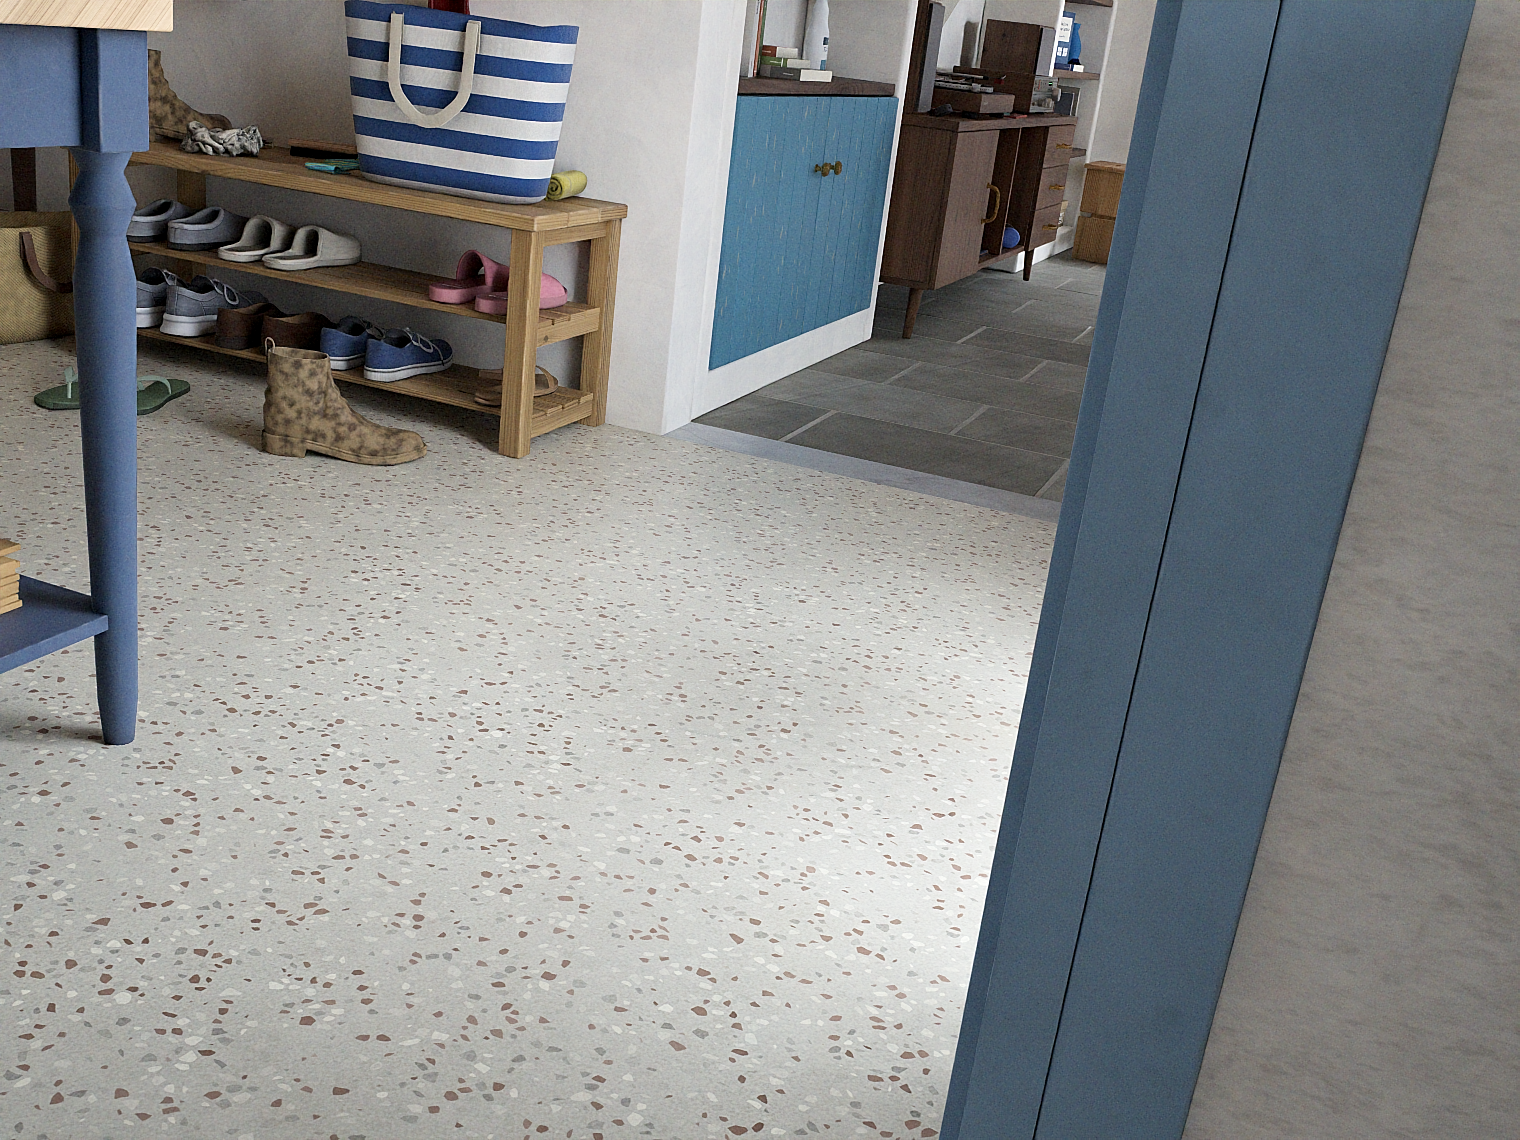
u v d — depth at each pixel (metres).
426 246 3.231
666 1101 1.223
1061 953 0.472
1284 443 0.405
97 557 1.580
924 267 4.349
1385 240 0.382
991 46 5.636
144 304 3.181
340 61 3.186
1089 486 0.428
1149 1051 0.470
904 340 4.461
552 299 2.968
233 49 3.278
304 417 2.694
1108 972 0.468
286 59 3.235
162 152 2.969
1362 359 0.392
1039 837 0.464
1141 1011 0.468
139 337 3.424
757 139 3.242
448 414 3.107
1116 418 0.420
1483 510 0.402
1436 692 0.419
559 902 1.475
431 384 3.030
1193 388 0.410
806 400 3.594
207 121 3.194
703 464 2.977
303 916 1.404
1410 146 0.374
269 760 1.672
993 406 3.773
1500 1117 0.446
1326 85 0.377
